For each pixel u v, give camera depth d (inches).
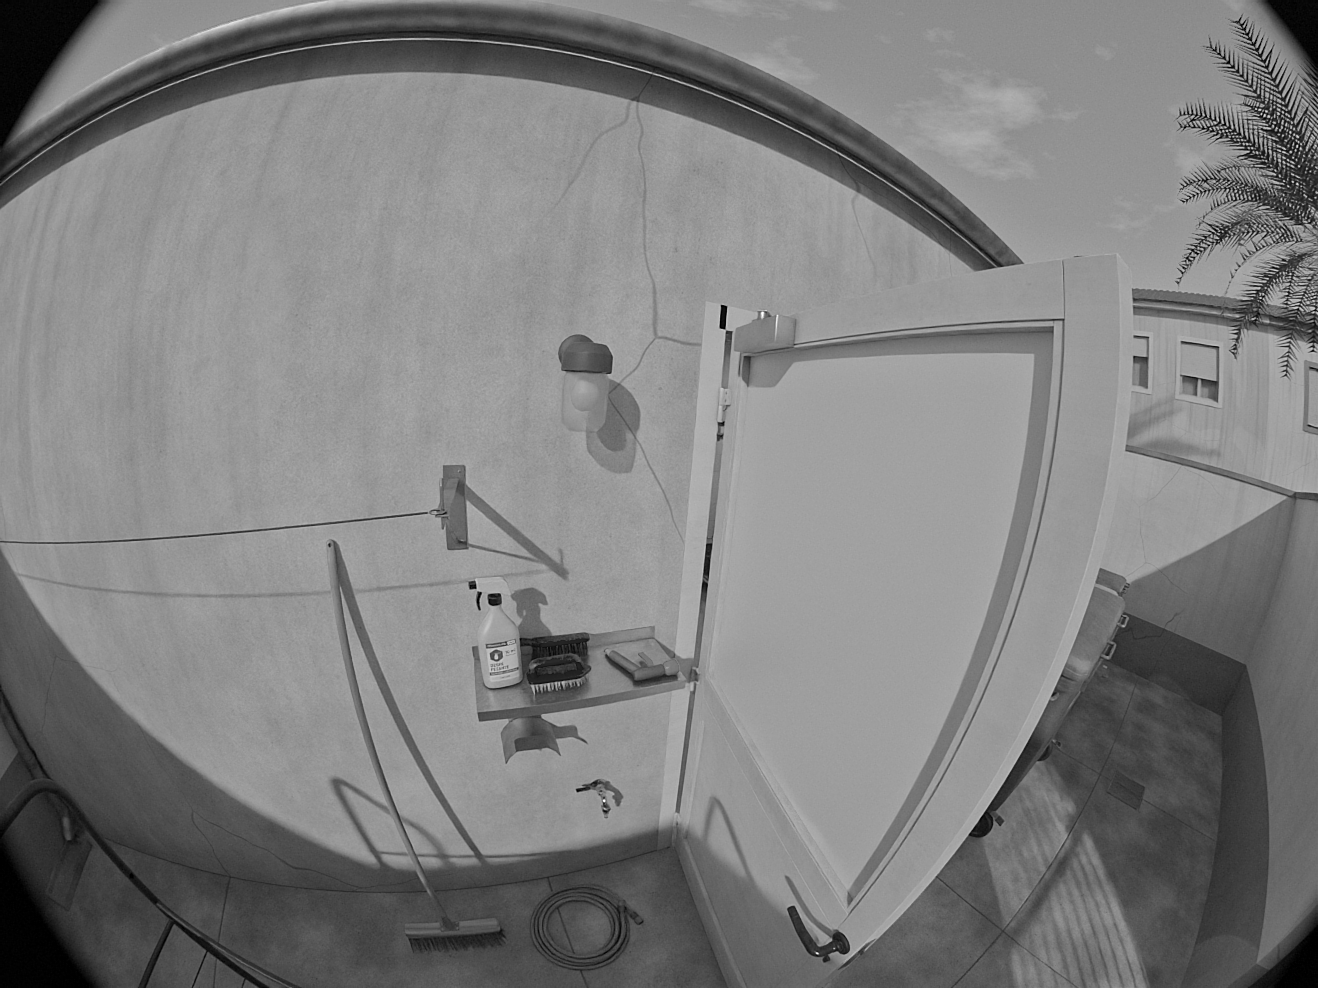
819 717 28.21
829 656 27.84
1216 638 66.86
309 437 28.27
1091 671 42.74
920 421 20.56
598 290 36.92
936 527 19.49
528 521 39.32
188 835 21.20
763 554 38.29
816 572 30.08
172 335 18.43
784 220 43.29
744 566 42.14
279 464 27.26
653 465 43.68
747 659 40.60
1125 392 9.67
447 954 32.58
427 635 36.95
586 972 35.56
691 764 53.53
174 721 22.16
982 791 13.41
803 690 30.62
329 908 31.07
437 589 36.61
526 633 41.69
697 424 44.50
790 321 30.73
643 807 55.80
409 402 31.99
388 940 30.86
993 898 41.31
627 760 51.85
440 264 30.11
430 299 30.59
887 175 45.61
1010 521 15.17
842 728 25.49
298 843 31.65
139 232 12.29
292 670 30.46
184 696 23.20
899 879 16.39
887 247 51.16
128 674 18.28
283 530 28.44
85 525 14.36
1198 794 37.37
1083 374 10.78
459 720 40.19
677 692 52.13
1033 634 12.78
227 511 25.13
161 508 20.81
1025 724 12.39
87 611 14.49
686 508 46.55
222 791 25.64
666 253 38.71
